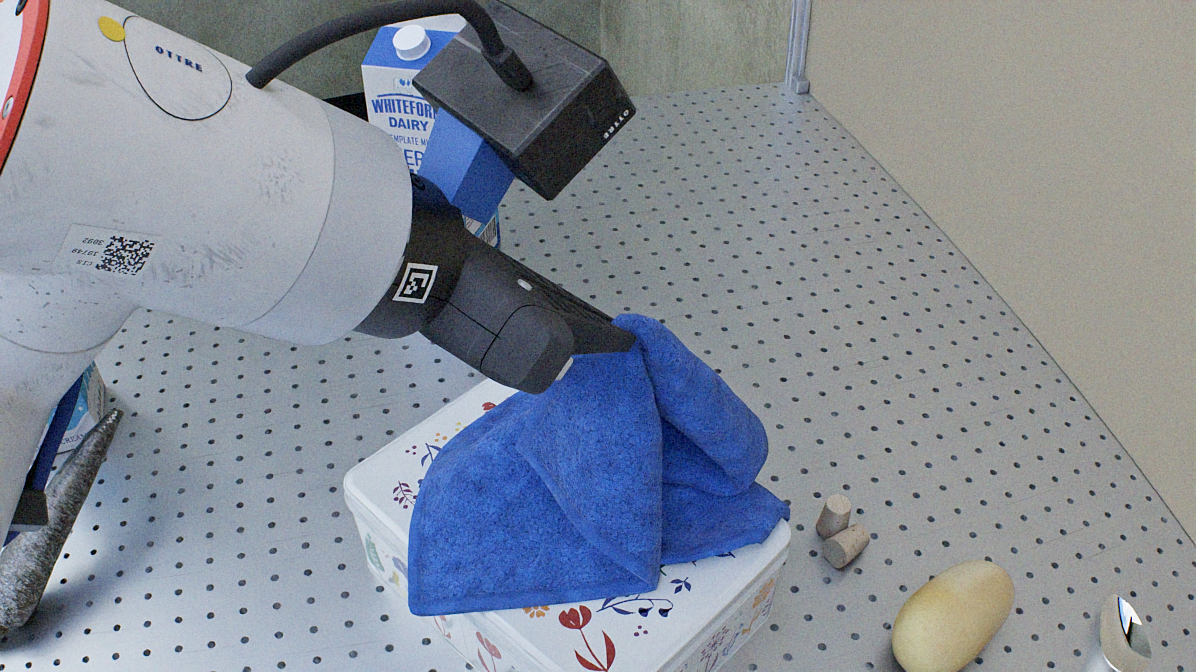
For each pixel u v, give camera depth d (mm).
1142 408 688
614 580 528
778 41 1431
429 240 310
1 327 223
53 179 191
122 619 602
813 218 978
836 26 1092
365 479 593
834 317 854
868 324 846
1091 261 728
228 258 241
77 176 195
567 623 512
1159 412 667
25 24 184
